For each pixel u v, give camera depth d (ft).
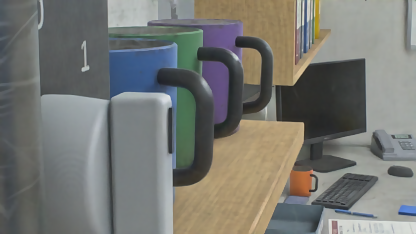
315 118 9.569
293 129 2.144
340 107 9.873
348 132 10.027
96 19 0.728
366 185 8.661
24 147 0.303
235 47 2.006
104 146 0.579
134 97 0.579
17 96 0.297
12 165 0.300
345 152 10.529
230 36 1.981
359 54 10.676
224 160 1.782
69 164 0.553
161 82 1.298
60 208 0.559
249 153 1.853
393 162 9.949
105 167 0.583
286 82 5.492
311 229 7.276
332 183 8.943
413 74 10.563
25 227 0.308
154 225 0.591
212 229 1.294
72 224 0.567
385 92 10.699
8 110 0.295
